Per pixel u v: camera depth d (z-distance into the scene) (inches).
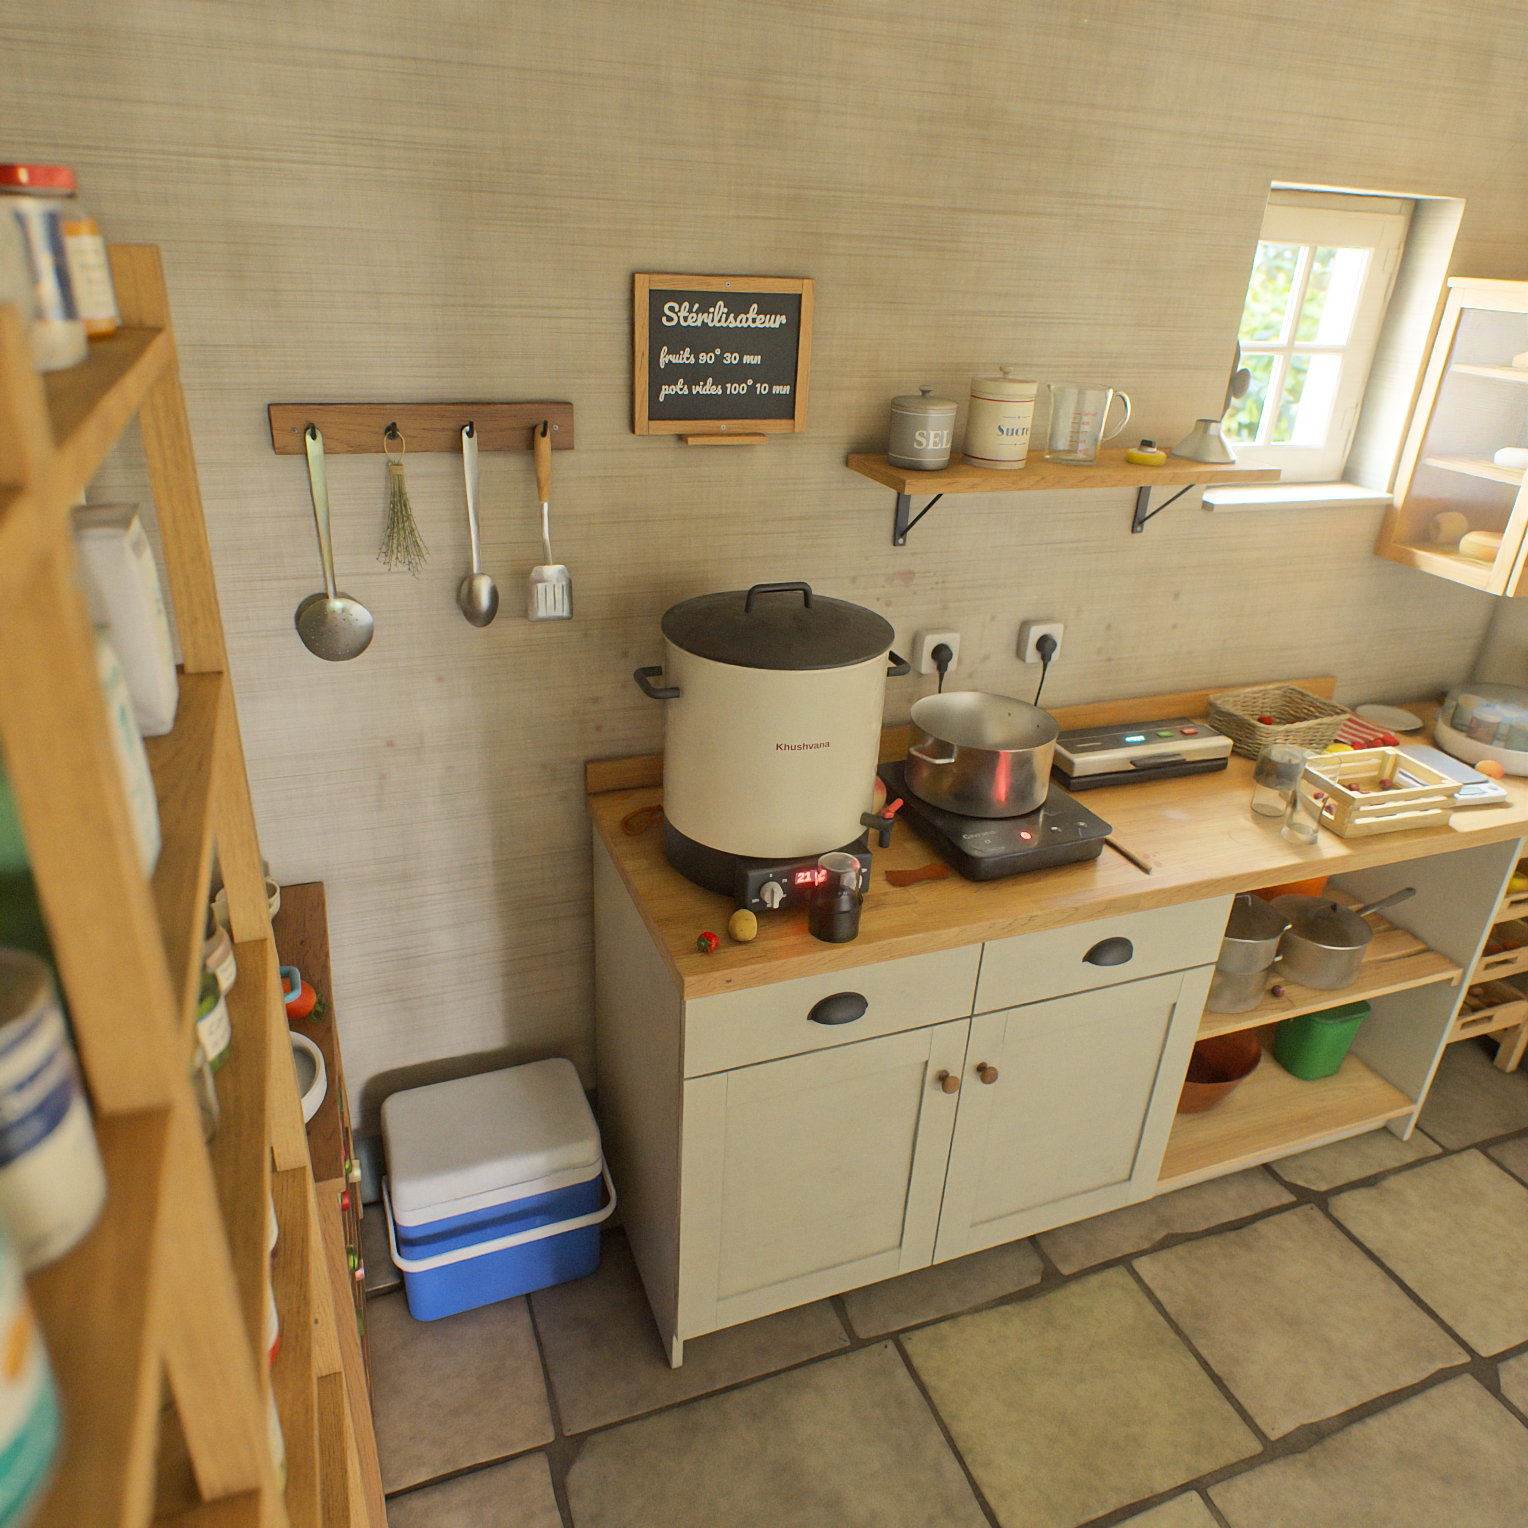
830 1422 75.73
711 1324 76.85
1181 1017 81.34
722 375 72.22
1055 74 72.26
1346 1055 106.26
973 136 72.04
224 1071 38.07
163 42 55.70
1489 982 111.49
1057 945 73.30
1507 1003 107.33
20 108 54.82
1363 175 83.65
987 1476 72.98
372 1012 83.28
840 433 77.32
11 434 15.72
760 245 70.13
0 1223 16.91
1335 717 92.49
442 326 65.58
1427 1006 98.39
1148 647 95.57
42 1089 16.95
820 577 81.45
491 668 75.41
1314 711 96.75
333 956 80.19
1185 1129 96.32
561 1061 86.90
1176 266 81.23
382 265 63.18
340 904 78.69
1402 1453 75.80
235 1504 25.50
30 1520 14.31
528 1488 70.87
